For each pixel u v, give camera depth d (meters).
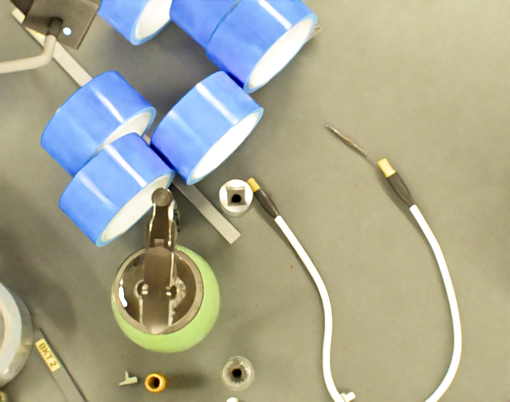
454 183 1.006
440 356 0.977
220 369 0.976
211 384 0.973
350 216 1.001
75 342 0.981
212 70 1.028
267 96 1.023
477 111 1.019
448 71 1.026
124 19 0.961
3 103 1.023
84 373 0.976
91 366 0.977
